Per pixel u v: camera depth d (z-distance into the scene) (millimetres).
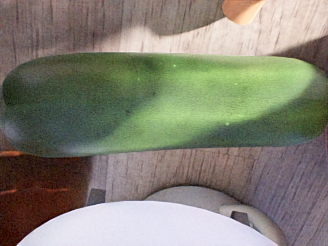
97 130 249
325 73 278
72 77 246
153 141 258
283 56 274
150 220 117
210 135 255
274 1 253
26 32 278
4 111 246
